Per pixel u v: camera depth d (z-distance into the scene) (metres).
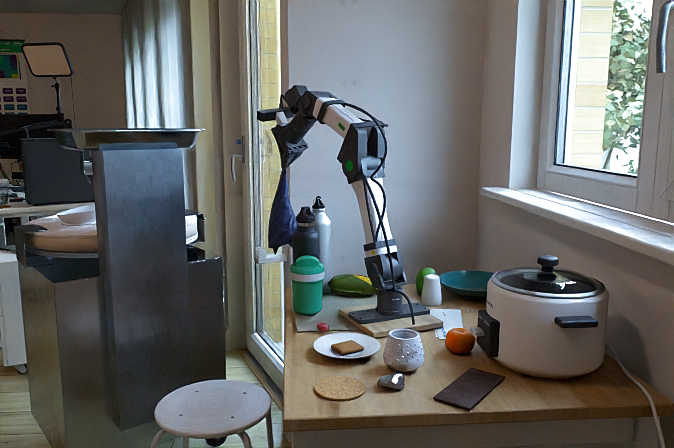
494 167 2.002
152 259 1.883
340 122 1.482
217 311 2.143
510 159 1.857
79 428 1.881
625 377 1.135
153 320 1.912
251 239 2.983
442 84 2.097
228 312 3.147
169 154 1.873
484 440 1.041
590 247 1.373
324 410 1.003
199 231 2.371
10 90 6.400
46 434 2.094
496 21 1.966
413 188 2.151
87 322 1.853
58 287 1.784
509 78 1.857
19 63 6.362
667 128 1.200
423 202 2.163
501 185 1.938
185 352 2.000
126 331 1.859
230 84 2.967
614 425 1.057
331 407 1.013
